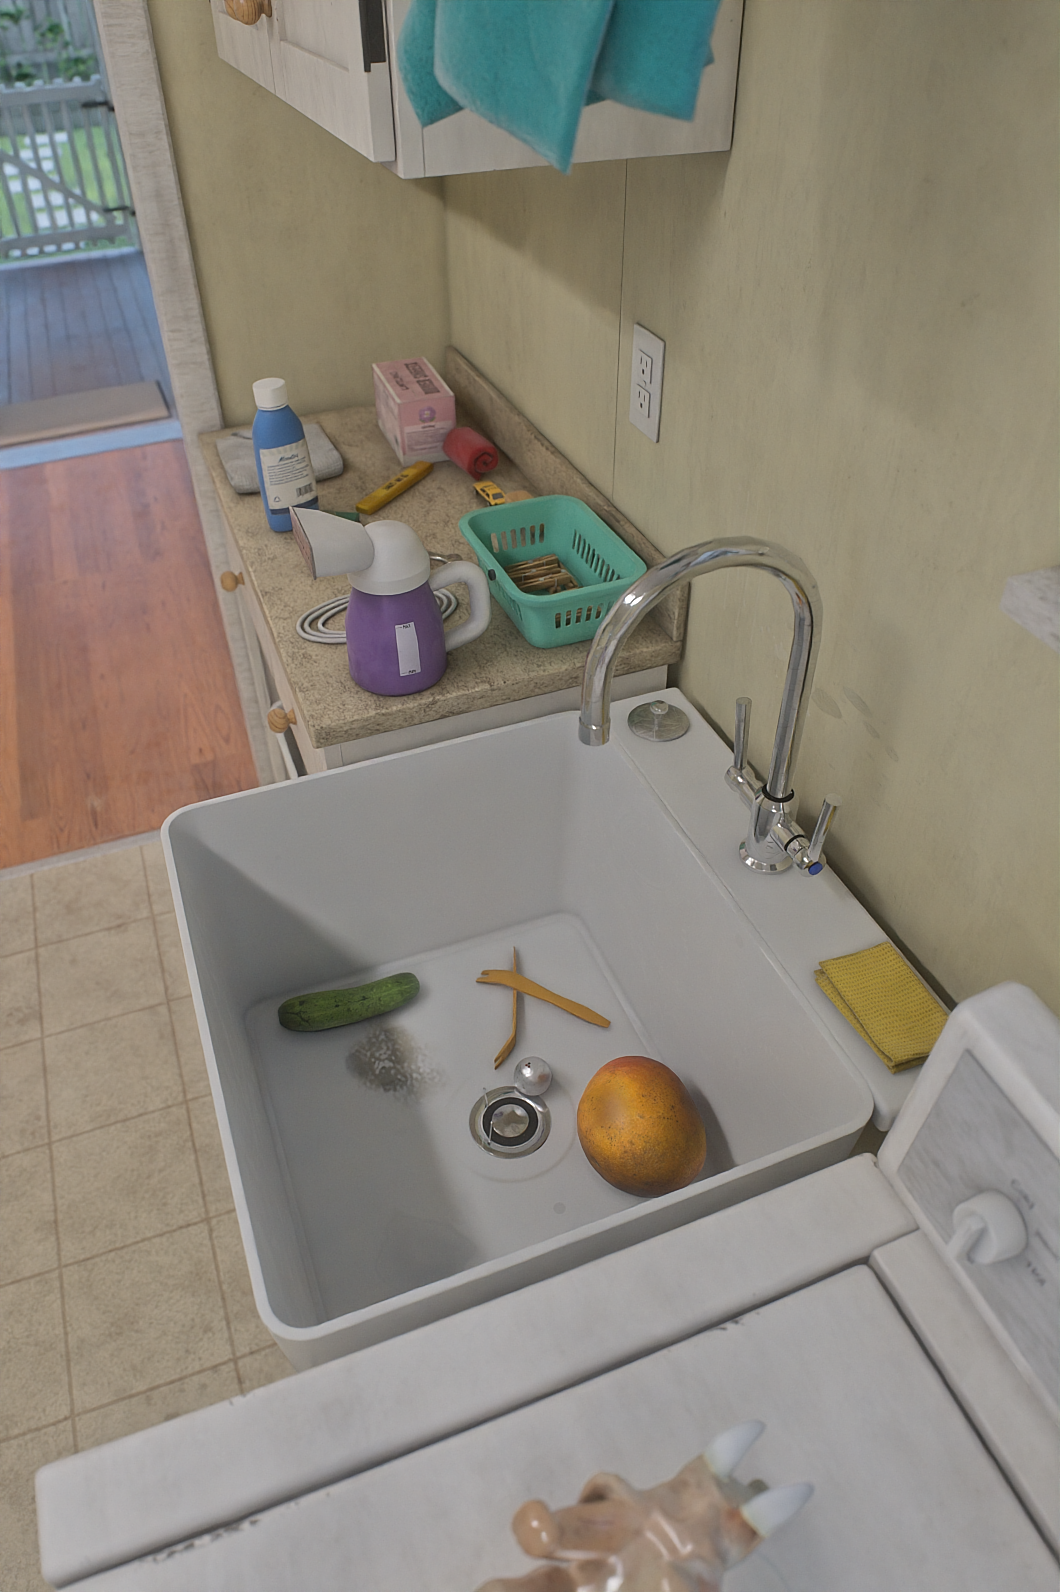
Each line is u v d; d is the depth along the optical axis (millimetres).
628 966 1271
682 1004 1146
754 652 1136
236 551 1700
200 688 2756
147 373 4484
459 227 1660
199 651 2884
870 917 986
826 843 1095
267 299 1695
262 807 1140
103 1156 1761
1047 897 807
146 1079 1874
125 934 2129
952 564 816
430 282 1772
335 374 1810
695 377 1106
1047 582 698
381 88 822
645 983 1232
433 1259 1062
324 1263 1059
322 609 1329
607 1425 623
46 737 2611
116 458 3836
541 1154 1148
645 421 1226
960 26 670
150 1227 1667
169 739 2599
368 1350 660
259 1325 1552
